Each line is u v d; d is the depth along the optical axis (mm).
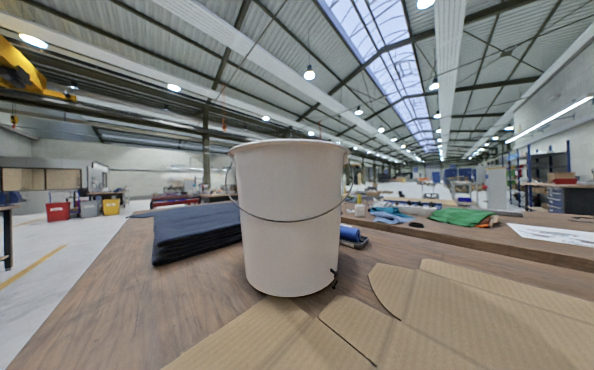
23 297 1456
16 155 7165
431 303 226
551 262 371
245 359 161
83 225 4133
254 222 253
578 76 3520
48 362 166
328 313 214
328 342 176
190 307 235
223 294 260
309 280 248
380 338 179
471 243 464
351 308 221
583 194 2665
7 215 1947
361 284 275
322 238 254
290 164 230
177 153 12507
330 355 163
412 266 327
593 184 2606
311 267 248
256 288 264
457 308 216
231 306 234
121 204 6739
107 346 181
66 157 8810
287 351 168
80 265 2022
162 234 398
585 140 3399
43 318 1214
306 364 155
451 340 174
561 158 4101
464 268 310
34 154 8121
